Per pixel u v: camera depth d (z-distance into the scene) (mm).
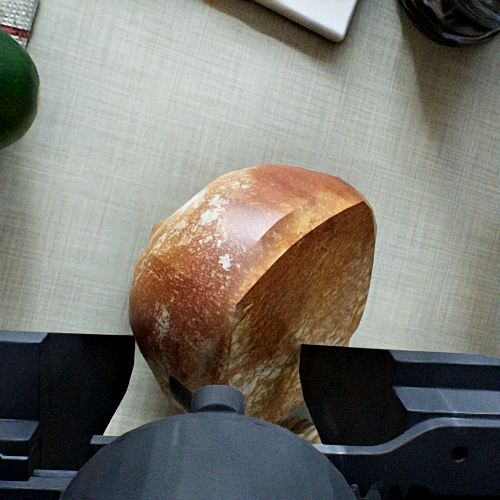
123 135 236
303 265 181
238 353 172
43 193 228
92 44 230
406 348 284
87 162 232
